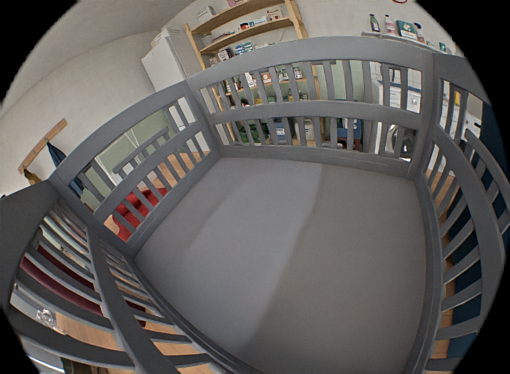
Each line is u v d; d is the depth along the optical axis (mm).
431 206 103
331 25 740
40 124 539
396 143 147
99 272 85
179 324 117
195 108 272
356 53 97
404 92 94
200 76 218
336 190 199
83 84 832
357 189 188
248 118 251
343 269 132
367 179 193
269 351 102
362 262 128
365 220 156
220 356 93
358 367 64
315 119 198
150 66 1272
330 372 71
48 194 79
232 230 209
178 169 422
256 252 177
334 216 175
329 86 151
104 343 125
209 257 190
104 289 71
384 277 108
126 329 53
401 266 105
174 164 461
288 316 120
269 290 143
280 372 85
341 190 197
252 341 112
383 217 148
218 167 336
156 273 194
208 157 334
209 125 304
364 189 184
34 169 617
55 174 104
